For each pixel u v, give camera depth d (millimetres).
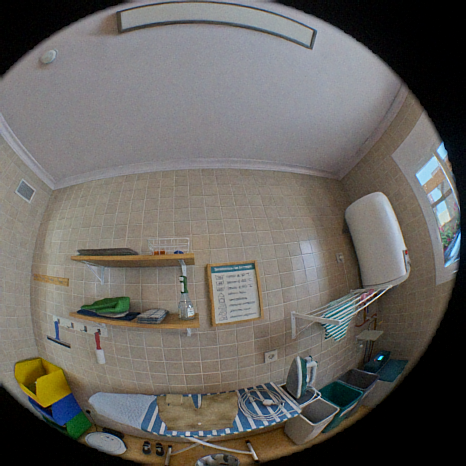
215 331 699
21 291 587
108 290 762
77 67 237
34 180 792
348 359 507
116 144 860
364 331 579
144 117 704
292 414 167
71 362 510
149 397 403
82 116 568
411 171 324
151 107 645
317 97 494
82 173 1046
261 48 274
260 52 302
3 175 436
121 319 537
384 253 513
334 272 824
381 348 374
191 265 842
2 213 485
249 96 597
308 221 977
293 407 212
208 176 1100
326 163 1080
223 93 589
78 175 1042
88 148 824
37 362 362
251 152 1046
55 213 956
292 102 586
